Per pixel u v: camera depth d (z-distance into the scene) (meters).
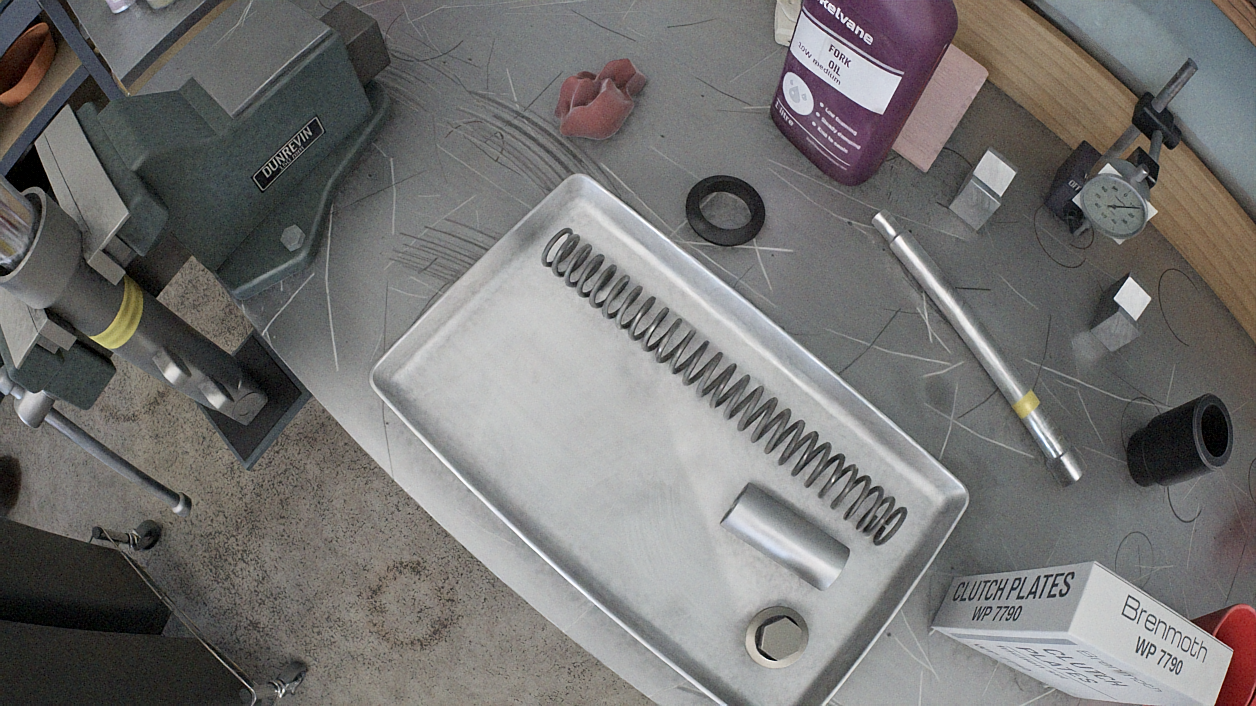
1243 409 0.473
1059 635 0.264
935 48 0.368
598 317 0.474
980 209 0.498
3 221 0.226
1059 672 0.334
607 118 0.513
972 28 0.550
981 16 0.531
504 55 0.560
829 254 0.503
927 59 0.377
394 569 1.241
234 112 0.388
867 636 0.386
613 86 0.509
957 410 0.464
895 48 0.377
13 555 0.639
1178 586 0.413
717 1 0.595
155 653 0.812
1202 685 0.236
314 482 1.291
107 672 0.631
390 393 0.442
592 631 0.404
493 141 0.527
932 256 0.508
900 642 0.405
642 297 0.480
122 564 1.003
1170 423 0.398
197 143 0.369
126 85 0.597
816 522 0.430
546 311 0.474
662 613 0.407
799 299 0.489
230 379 0.501
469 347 0.462
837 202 0.520
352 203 0.503
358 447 1.323
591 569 0.415
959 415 0.463
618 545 0.421
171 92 0.396
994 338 0.486
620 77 0.521
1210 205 0.460
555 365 0.461
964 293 0.498
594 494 0.432
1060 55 0.495
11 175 1.316
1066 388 0.474
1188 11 0.349
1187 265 0.527
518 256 0.484
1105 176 0.385
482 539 0.422
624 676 0.395
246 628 1.166
